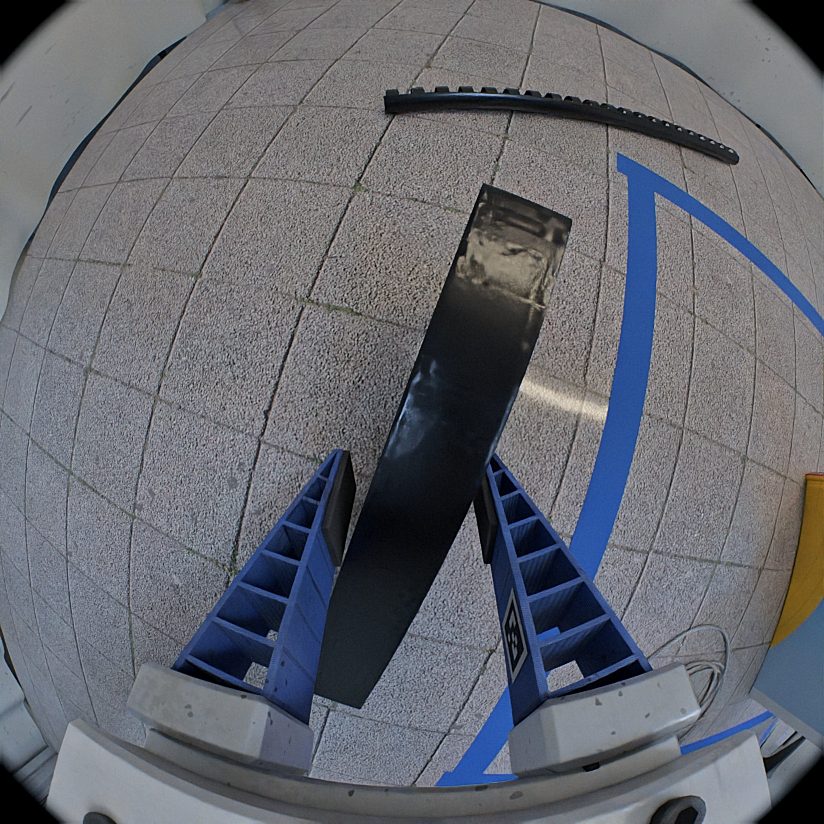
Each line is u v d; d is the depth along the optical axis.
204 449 0.140
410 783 0.129
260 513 0.139
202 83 0.155
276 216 0.146
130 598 0.136
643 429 0.140
